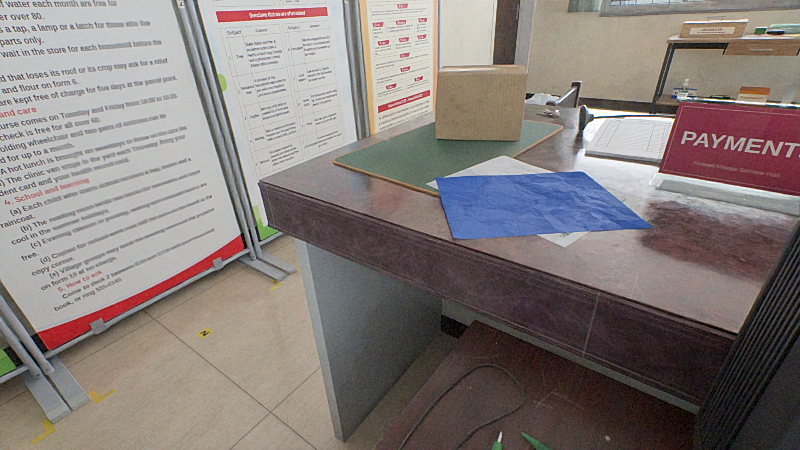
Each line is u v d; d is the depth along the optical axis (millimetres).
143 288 1643
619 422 420
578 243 522
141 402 1351
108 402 1359
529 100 3407
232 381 1408
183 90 1566
